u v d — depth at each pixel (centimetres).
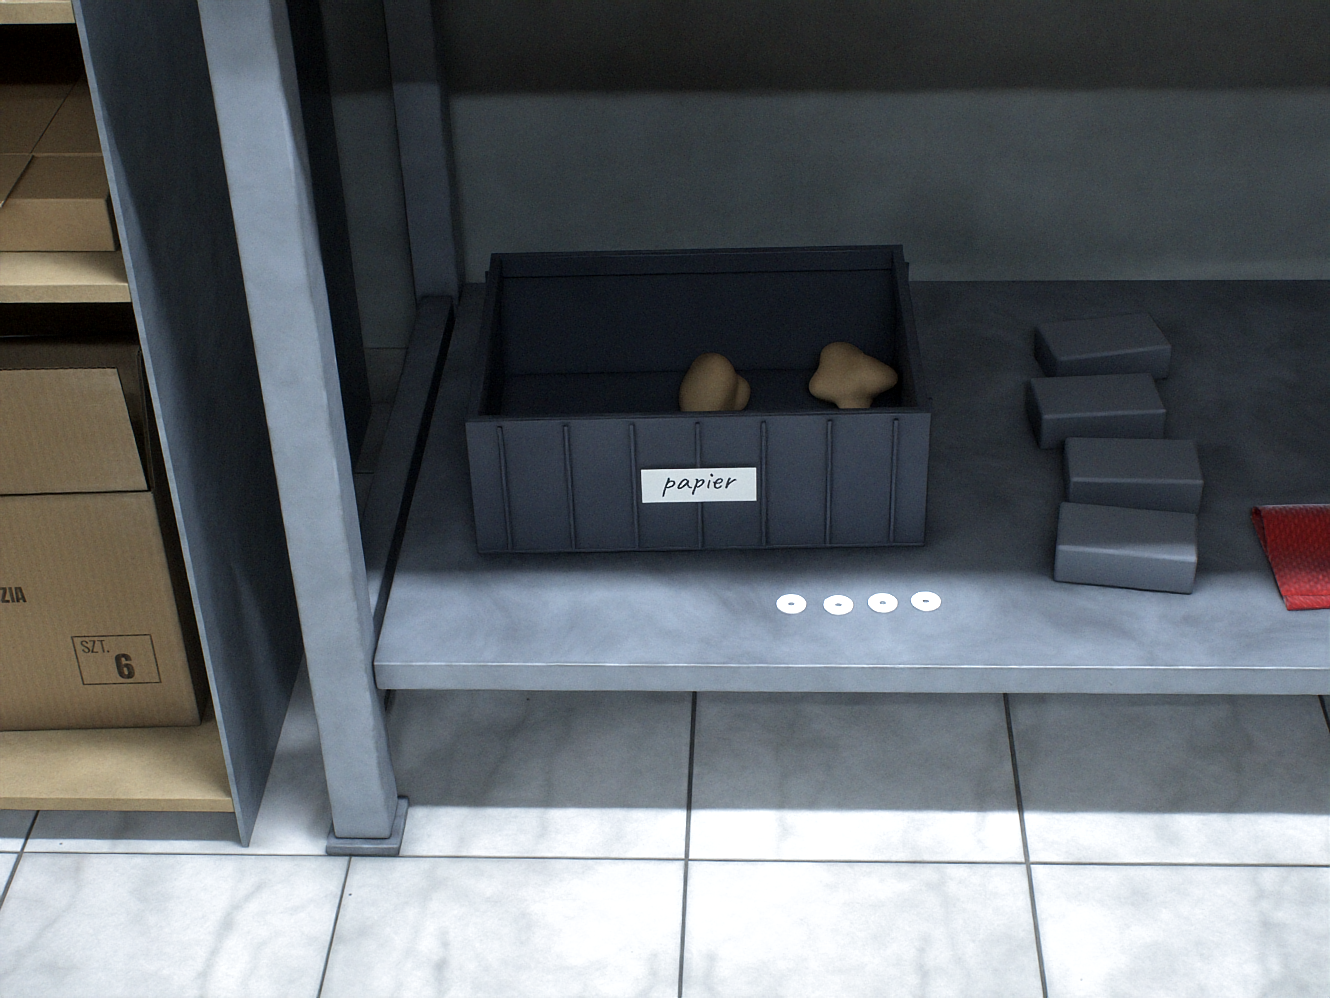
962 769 196.7
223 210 182.0
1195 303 224.8
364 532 195.7
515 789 196.3
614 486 186.6
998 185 231.0
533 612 185.3
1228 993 174.1
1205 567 187.8
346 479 170.0
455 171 232.8
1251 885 183.8
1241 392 210.6
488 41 223.7
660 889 185.4
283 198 152.5
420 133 219.5
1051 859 187.0
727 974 177.3
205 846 191.3
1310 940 178.5
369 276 241.0
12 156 164.4
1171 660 177.6
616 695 206.6
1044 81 223.7
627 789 195.8
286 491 167.7
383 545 193.9
